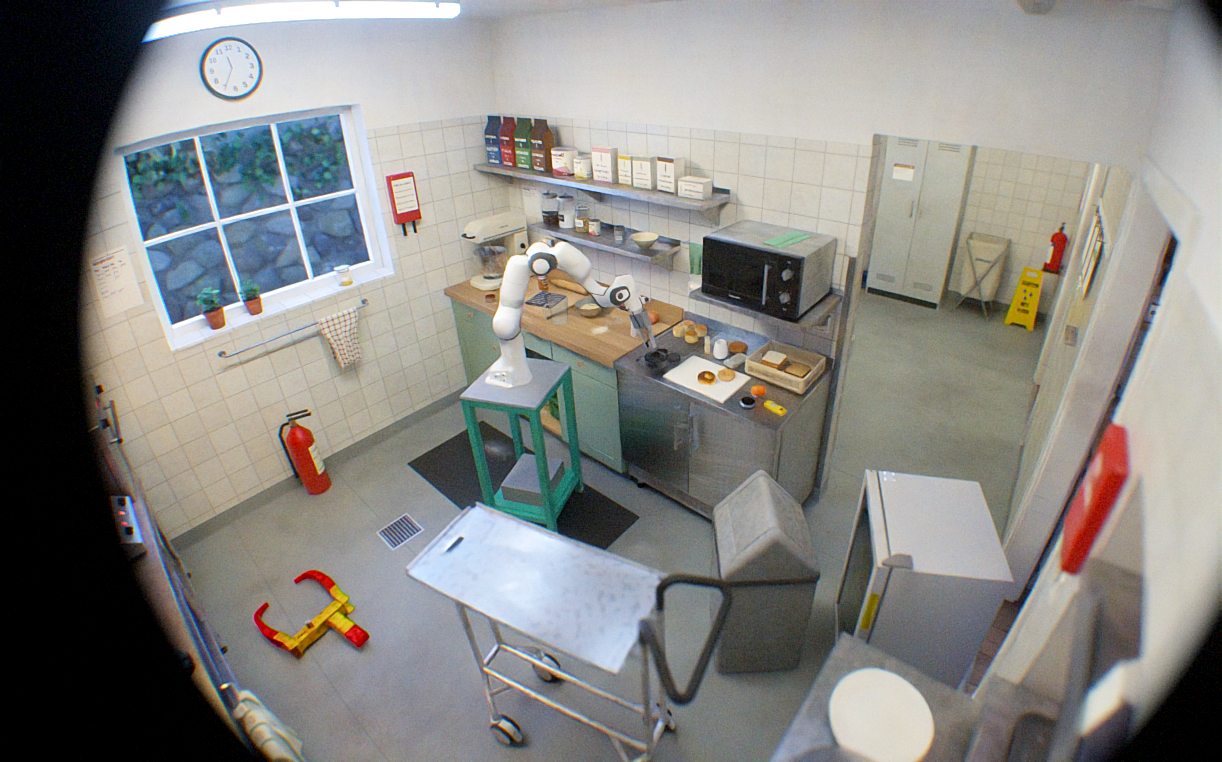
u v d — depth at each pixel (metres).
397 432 3.594
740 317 2.963
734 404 2.419
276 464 2.940
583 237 3.156
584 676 2.151
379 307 3.271
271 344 2.777
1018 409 3.904
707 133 2.677
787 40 2.276
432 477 3.222
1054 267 4.754
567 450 3.485
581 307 3.259
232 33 2.216
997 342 4.877
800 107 2.352
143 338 2.222
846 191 2.358
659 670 1.238
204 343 2.482
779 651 2.110
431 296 3.558
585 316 3.215
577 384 3.112
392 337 3.396
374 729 1.872
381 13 1.887
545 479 2.546
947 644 1.783
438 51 3.133
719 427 2.476
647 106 2.845
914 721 1.185
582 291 3.501
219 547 2.600
